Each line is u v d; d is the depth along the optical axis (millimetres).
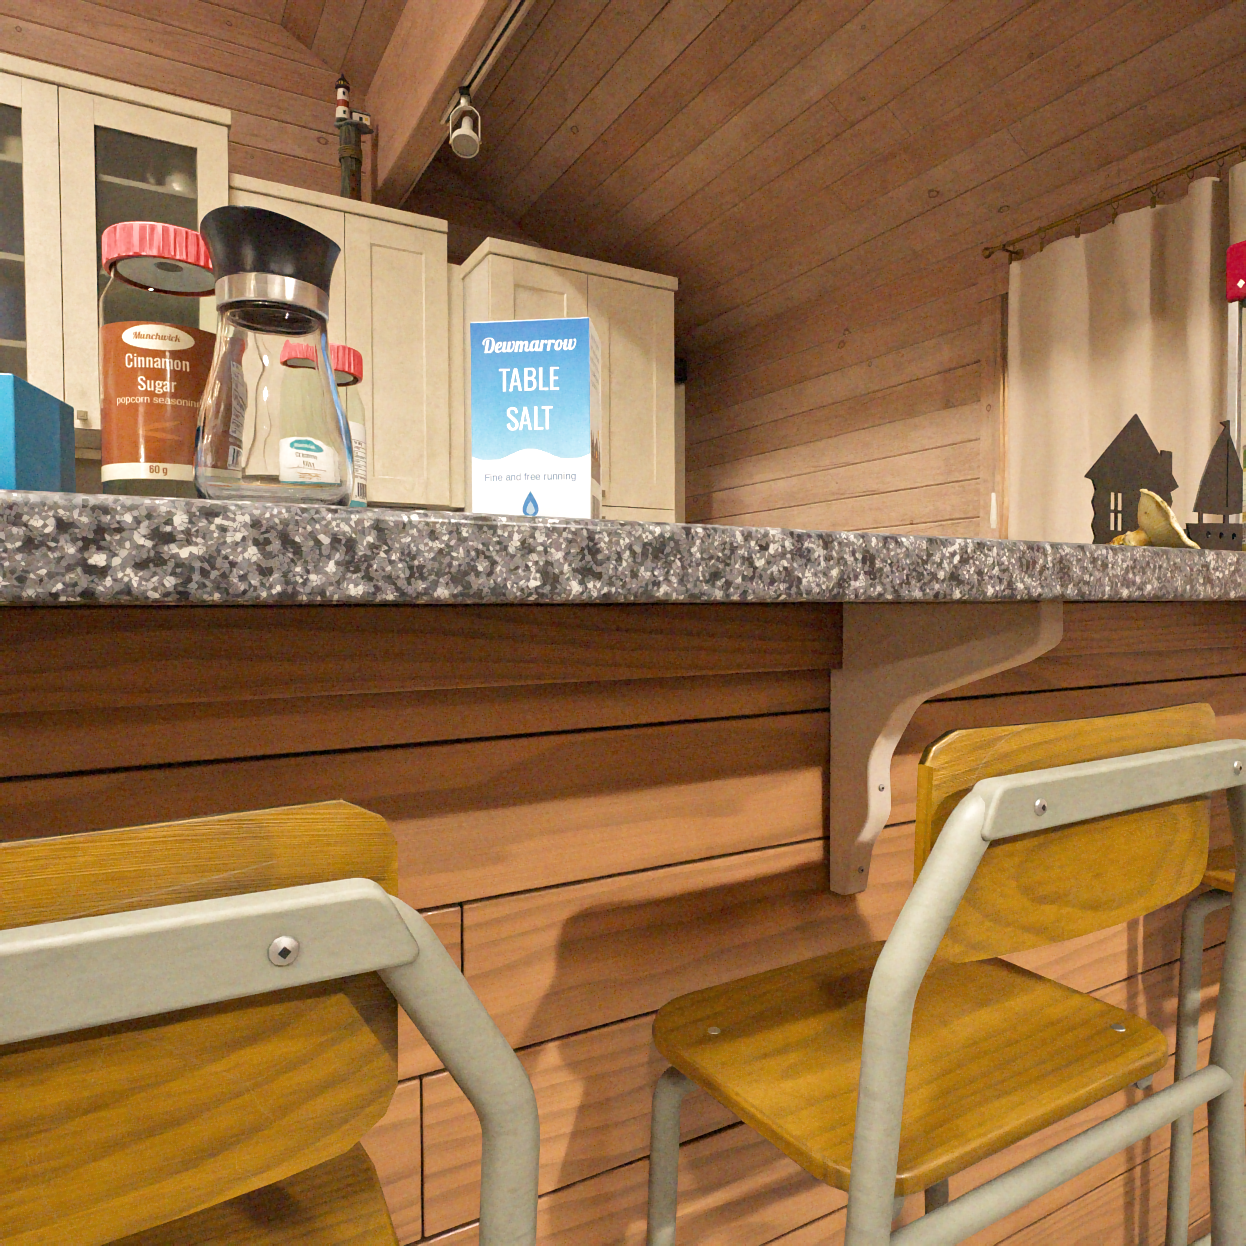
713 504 3877
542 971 661
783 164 2761
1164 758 498
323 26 3127
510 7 2224
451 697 622
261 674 544
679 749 719
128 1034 260
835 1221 816
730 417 3755
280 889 272
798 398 3367
